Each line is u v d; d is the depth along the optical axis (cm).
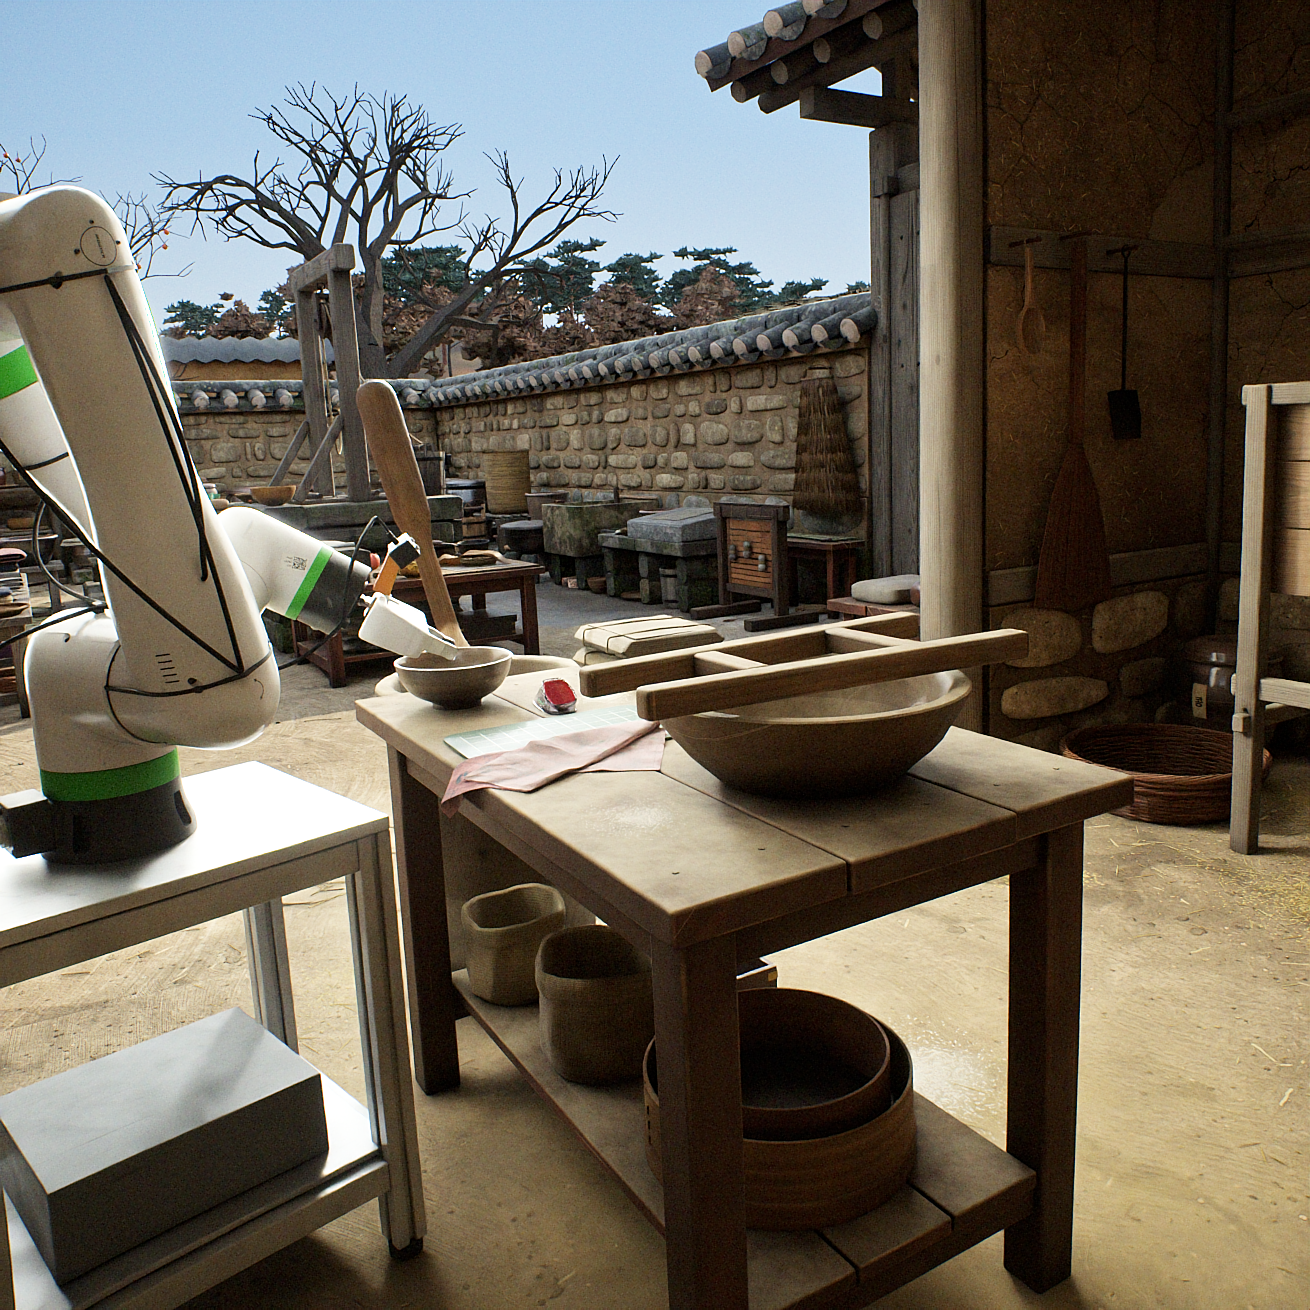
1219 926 205.3
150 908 104.5
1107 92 279.5
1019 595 282.2
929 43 252.9
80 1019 188.4
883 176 528.8
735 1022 92.3
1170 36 289.6
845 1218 110.4
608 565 674.4
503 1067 169.3
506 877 183.0
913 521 534.3
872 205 537.5
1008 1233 122.2
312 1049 176.2
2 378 100.8
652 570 633.8
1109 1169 139.5
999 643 115.4
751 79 515.8
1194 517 318.4
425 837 157.4
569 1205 137.8
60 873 108.4
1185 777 250.3
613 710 144.7
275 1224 116.3
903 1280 109.0
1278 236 284.2
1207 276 307.1
